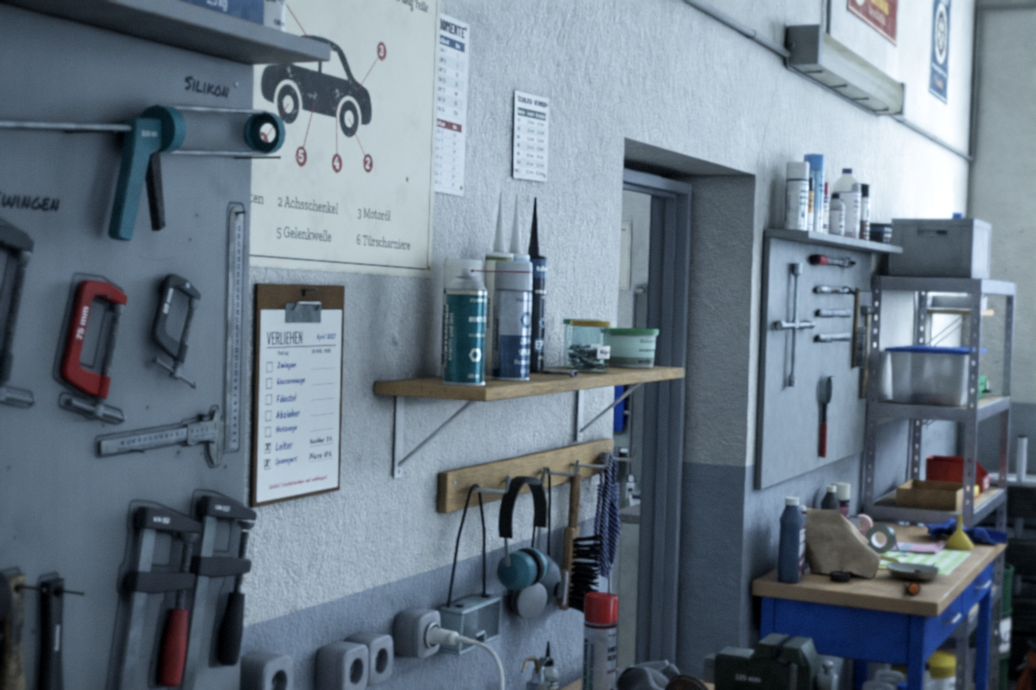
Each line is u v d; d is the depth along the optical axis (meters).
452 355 2.305
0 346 1.586
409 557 2.465
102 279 1.724
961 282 5.325
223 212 1.923
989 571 5.156
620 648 5.590
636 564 5.555
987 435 7.325
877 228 5.174
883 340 5.724
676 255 4.183
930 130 6.394
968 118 7.267
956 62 6.887
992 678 6.177
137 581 1.767
